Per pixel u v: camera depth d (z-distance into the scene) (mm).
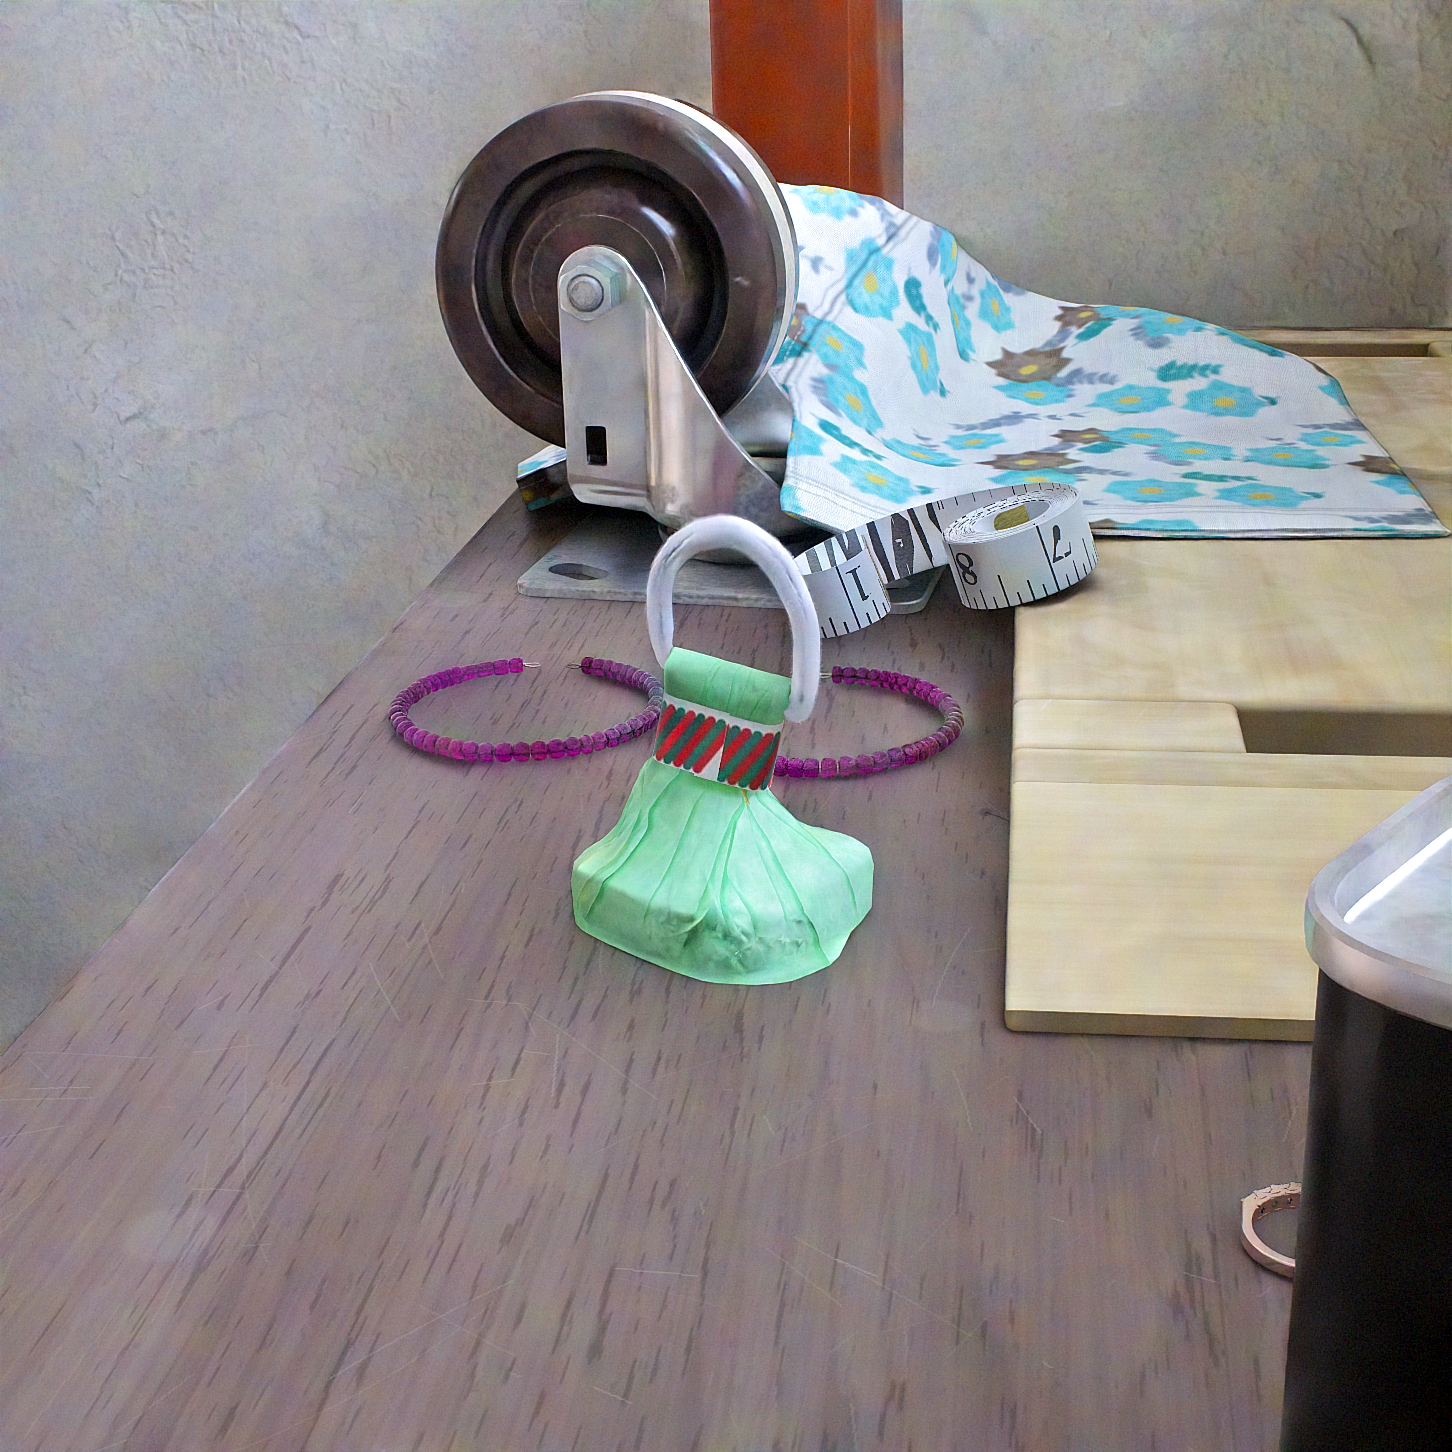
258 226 1035
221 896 435
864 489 620
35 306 1065
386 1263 316
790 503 597
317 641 1106
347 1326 302
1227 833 416
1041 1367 290
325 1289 311
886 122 870
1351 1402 178
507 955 407
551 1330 301
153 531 1098
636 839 411
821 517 596
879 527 591
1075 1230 320
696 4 971
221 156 1026
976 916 417
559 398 629
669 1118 352
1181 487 629
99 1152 346
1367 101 945
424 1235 323
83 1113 358
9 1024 1215
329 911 427
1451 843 190
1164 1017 371
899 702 527
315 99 1010
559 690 541
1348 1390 178
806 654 398
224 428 1073
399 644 578
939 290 745
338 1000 392
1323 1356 179
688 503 614
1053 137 969
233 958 409
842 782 481
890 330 711
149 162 1032
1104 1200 327
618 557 636
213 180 1030
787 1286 309
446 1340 299
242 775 1139
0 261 1059
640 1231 322
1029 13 952
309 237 1033
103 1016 389
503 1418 283
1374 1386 175
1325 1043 173
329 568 1091
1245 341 746
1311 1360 181
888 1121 349
